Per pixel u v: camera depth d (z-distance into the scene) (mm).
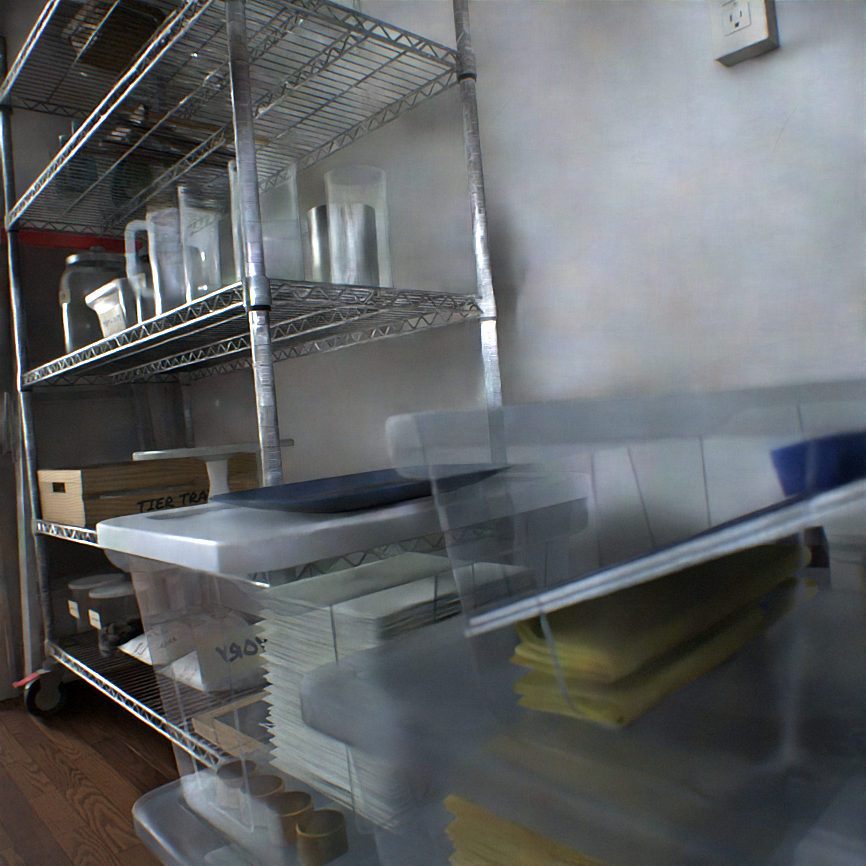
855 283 828
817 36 833
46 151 2032
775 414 910
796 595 507
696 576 499
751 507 942
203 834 1176
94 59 1668
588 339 1110
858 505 239
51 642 1748
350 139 1504
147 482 1555
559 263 1138
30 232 1856
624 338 1063
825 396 863
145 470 1553
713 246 952
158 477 1572
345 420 1594
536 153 1154
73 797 1330
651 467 1047
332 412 1628
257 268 877
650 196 1013
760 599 507
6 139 1731
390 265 1441
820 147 843
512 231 1203
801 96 853
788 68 861
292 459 1769
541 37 1127
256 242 877
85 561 2067
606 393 1094
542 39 1126
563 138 1113
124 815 1253
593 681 380
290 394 1752
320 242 1237
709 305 963
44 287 2019
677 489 1019
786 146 871
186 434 2036
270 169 1597
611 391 1087
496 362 1167
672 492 1025
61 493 1577
